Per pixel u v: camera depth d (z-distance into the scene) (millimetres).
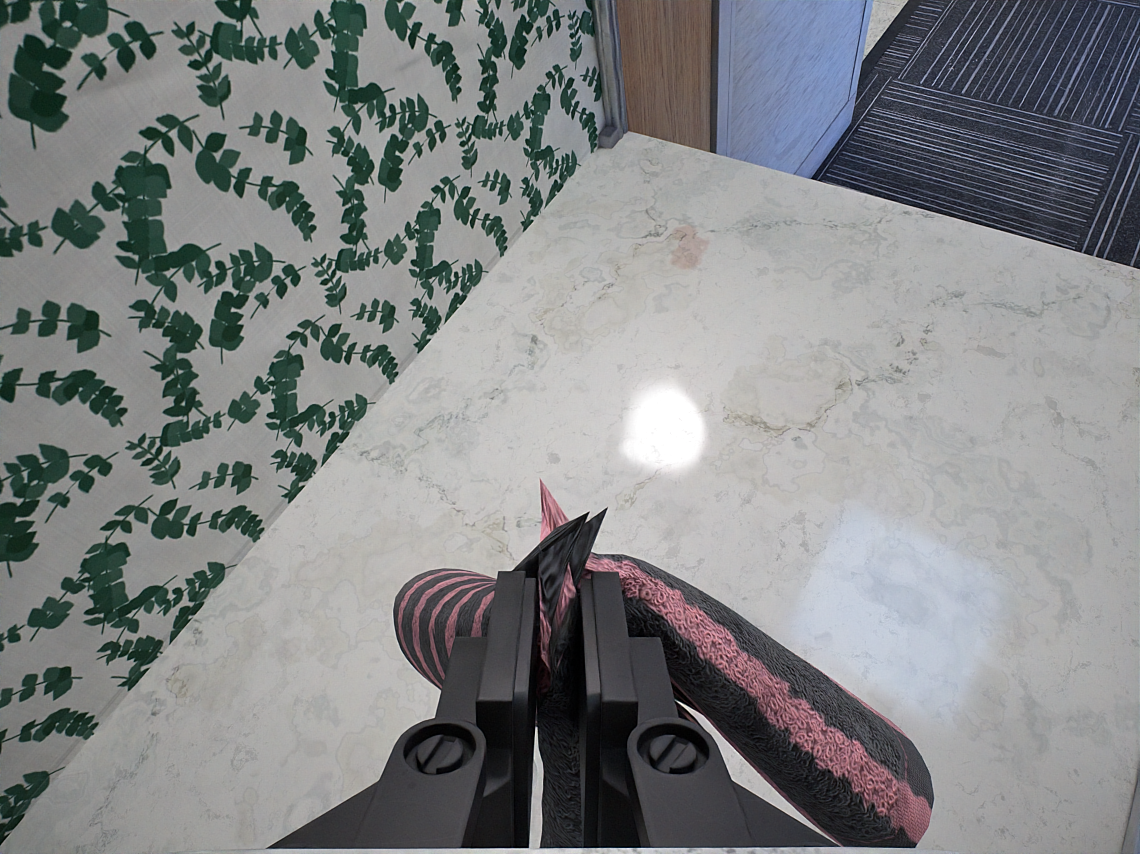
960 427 616
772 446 630
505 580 131
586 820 107
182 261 484
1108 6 2170
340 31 519
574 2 739
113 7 390
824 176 1916
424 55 596
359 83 551
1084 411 608
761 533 588
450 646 220
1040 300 677
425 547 622
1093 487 570
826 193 793
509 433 675
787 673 163
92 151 410
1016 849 448
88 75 393
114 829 528
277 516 657
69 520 484
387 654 574
